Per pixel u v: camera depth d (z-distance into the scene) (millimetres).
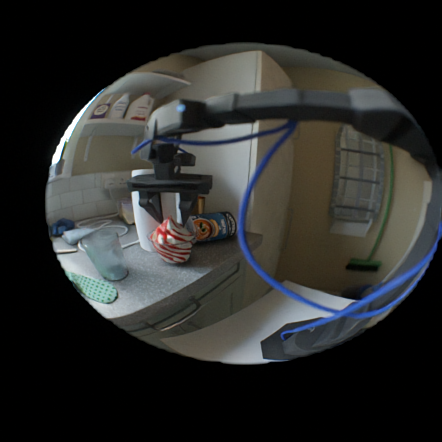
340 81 603
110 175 511
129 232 408
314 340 113
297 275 1102
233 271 472
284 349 125
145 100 429
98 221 433
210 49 368
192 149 588
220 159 537
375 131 89
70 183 336
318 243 994
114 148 515
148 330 150
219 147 530
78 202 396
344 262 917
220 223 398
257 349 142
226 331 211
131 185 233
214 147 539
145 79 306
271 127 546
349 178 790
